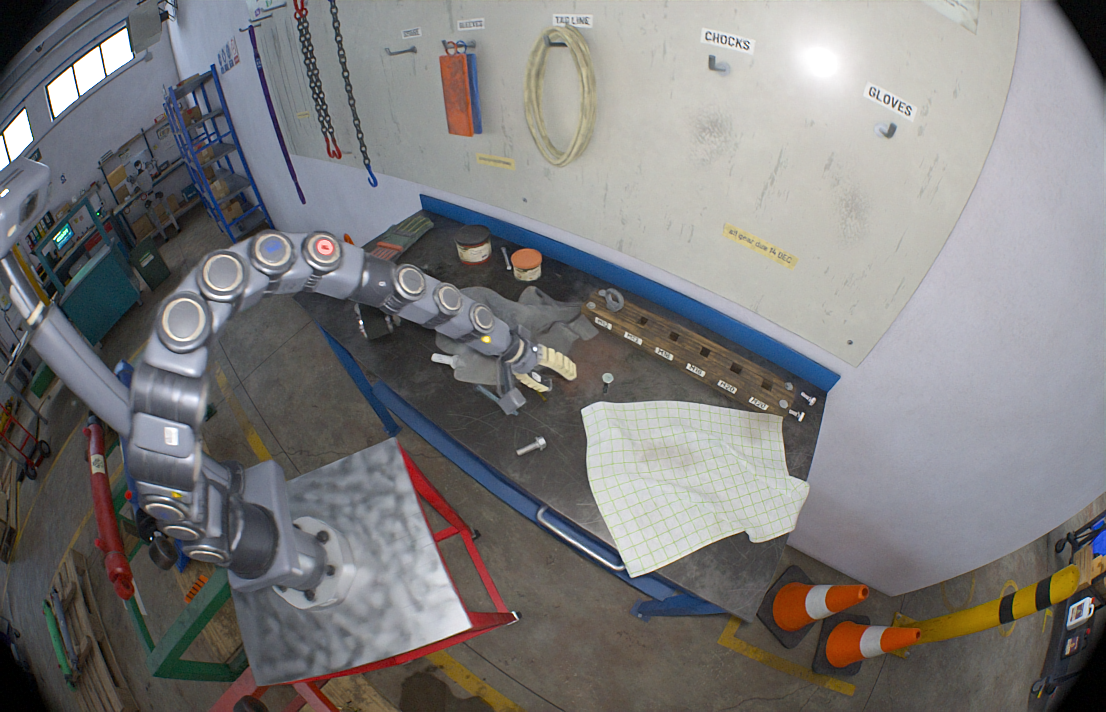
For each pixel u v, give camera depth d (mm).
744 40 374
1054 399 266
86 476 1184
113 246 1928
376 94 897
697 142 547
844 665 837
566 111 648
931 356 501
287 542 379
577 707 915
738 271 669
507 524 1368
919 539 743
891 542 842
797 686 851
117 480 1246
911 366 547
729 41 389
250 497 402
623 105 575
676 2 383
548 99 648
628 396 738
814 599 898
